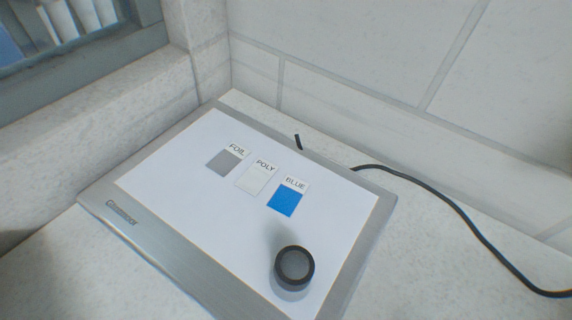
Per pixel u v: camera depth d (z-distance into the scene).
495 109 0.300
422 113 0.348
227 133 0.415
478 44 0.273
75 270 0.303
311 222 0.333
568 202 0.316
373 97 0.372
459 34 0.277
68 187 0.338
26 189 0.298
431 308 0.303
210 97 0.482
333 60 0.372
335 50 0.361
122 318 0.278
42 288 0.290
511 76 0.274
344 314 0.293
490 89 0.291
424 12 0.282
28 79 0.289
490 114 0.305
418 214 0.375
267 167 0.378
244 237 0.316
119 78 0.354
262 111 0.483
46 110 0.311
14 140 0.281
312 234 0.323
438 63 0.303
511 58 0.265
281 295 0.277
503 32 0.257
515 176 0.332
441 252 0.343
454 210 0.383
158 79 0.374
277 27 0.389
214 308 0.270
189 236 0.312
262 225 0.326
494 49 0.268
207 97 0.476
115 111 0.342
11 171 0.278
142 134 0.395
